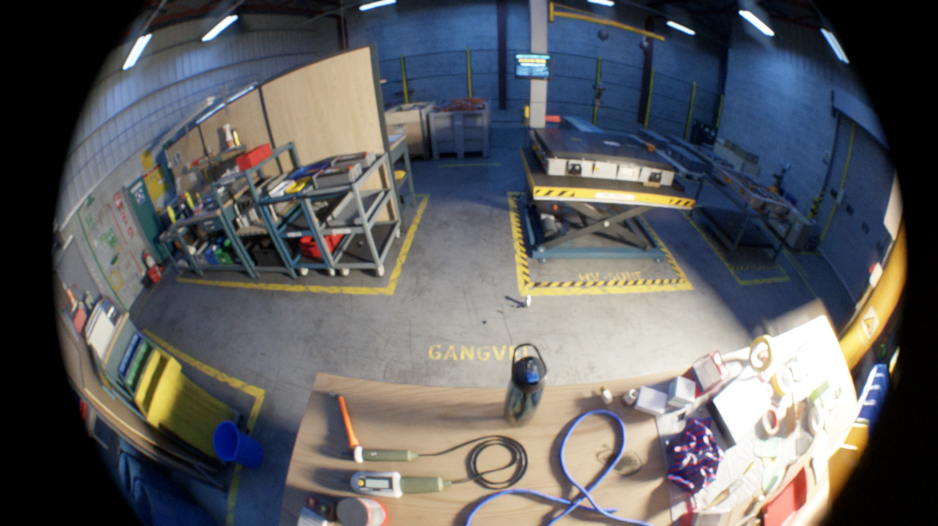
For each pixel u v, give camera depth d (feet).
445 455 1.593
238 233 6.201
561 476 1.421
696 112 26.314
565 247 7.942
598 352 5.323
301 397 4.522
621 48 22.933
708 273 6.927
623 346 5.362
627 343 5.408
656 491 1.164
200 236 9.145
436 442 1.670
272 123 6.213
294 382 4.775
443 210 10.127
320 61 5.176
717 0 8.318
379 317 6.291
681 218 9.587
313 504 1.080
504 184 11.776
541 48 6.570
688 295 6.307
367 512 1.017
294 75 5.309
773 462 0.817
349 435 1.614
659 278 6.916
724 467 1.080
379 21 21.947
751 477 0.859
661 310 6.018
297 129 6.486
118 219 4.515
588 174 6.129
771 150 11.353
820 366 1.199
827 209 6.194
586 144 6.442
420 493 1.361
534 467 1.498
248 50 12.798
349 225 6.398
